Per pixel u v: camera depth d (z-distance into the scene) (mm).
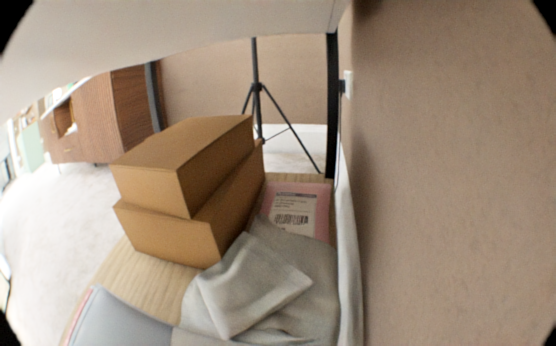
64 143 1007
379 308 223
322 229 403
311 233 390
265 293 292
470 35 60
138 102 976
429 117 143
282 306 280
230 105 1202
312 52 984
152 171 266
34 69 57
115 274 316
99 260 555
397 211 222
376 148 329
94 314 187
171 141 355
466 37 65
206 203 328
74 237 632
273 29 378
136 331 185
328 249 365
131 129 959
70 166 1498
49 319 206
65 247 562
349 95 580
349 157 656
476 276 69
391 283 204
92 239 645
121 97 833
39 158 1788
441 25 87
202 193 319
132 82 887
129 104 907
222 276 329
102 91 760
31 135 1467
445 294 95
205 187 326
